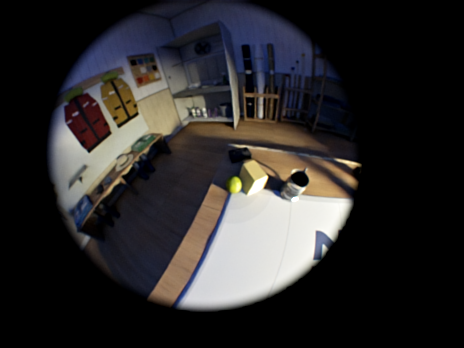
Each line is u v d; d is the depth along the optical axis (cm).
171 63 179.3
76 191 70.2
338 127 103.3
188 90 199.1
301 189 28.1
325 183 31.7
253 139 168.1
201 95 254.8
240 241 29.3
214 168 140.3
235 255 25.7
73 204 63.0
